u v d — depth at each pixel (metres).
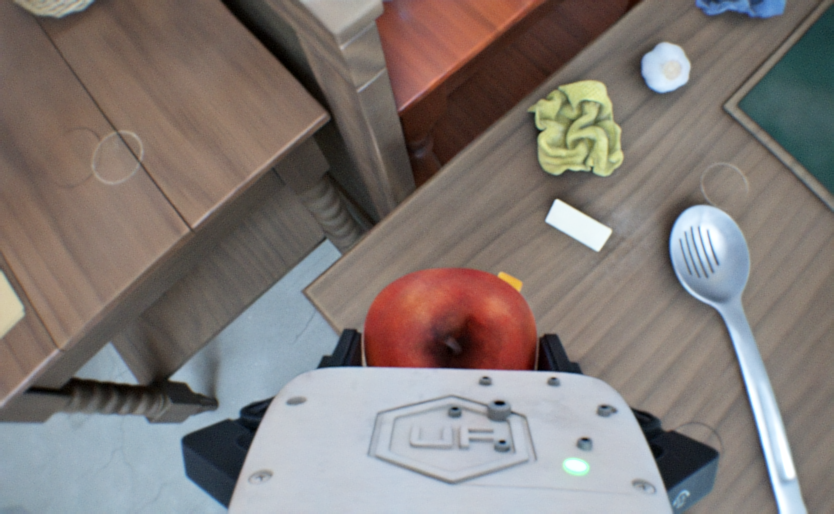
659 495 0.126
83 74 0.684
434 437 0.146
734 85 0.650
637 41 0.669
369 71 0.522
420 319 0.233
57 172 0.654
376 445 0.142
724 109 0.641
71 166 0.654
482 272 0.252
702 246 0.609
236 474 0.164
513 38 0.824
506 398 0.165
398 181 0.768
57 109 0.674
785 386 0.569
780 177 0.621
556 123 0.624
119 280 0.617
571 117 0.633
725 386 0.574
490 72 1.269
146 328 1.140
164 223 0.629
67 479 1.312
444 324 0.237
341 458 0.136
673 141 0.638
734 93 0.648
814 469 0.547
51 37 0.702
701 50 0.663
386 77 0.551
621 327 0.595
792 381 0.570
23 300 0.619
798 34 0.654
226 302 1.143
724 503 0.547
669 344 0.587
